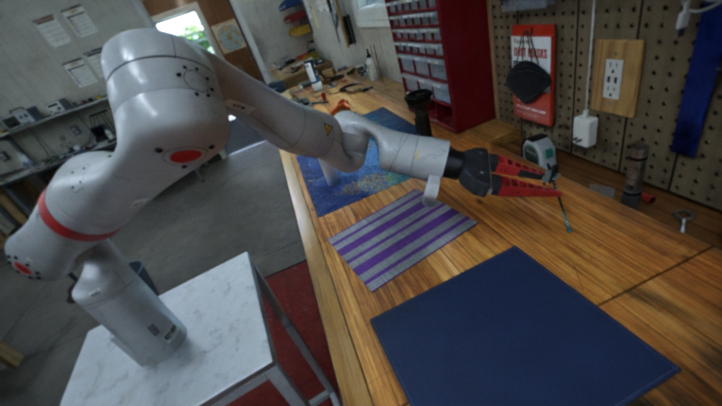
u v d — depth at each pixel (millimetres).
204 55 313
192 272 2555
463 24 907
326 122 472
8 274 3550
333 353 532
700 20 483
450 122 1114
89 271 580
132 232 3522
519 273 550
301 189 1058
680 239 521
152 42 274
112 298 571
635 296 467
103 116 4111
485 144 954
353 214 850
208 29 6883
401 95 1587
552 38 725
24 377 2113
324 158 518
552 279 523
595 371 402
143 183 331
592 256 542
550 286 514
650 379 379
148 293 628
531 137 819
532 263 559
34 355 2274
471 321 503
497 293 531
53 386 1973
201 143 291
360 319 571
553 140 870
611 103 665
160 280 2592
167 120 264
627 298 468
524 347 449
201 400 556
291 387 626
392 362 486
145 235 3364
